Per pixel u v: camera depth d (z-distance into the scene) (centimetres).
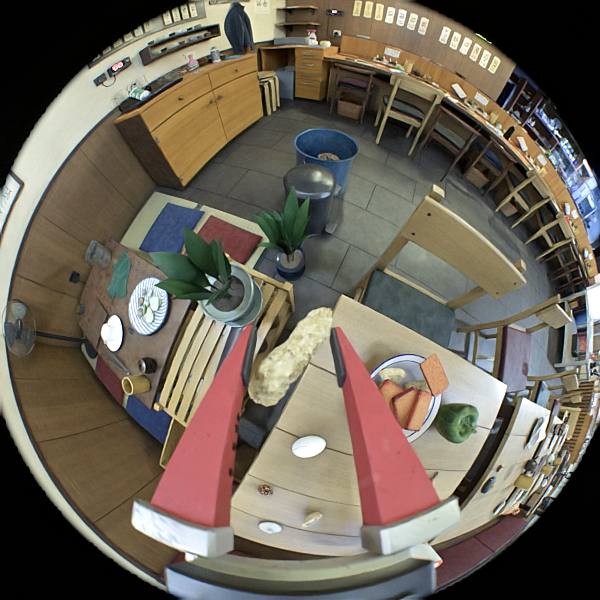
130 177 94.6
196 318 61.6
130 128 55.3
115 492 26.6
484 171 125.1
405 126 147.6
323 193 81.4
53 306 61.6
